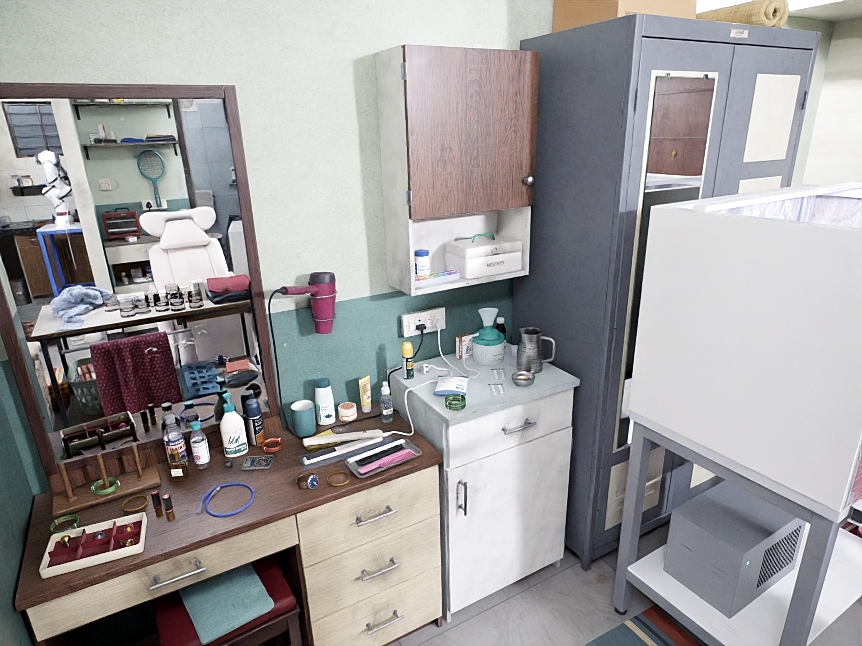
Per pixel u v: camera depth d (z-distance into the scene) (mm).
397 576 1771
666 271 1526
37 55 1304
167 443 1622
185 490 1568
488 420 1772
